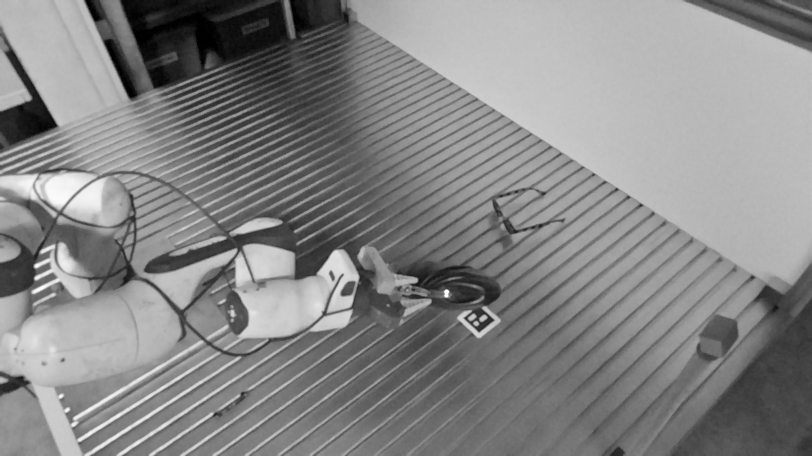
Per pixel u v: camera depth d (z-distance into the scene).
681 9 1.116
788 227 1.162
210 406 1.089
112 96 1.794
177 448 1.035
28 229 0.822
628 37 1.238
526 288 1.266
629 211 1.422
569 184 1.489
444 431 1.051
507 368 1.135
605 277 1.284
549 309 1.228
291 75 1.851
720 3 1.023
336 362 1.149
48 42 1.604
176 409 1.086
